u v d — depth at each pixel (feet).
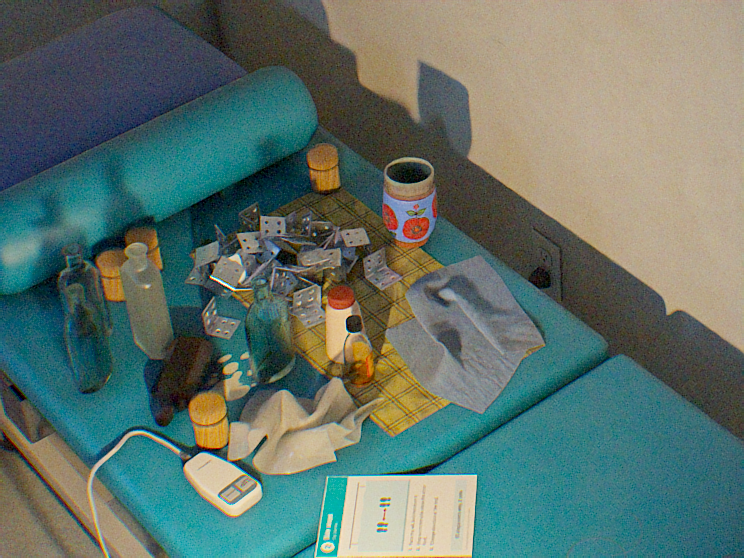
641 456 8.191
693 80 8.467
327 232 9.452
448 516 7.943
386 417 8.452
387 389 8.601
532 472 8.141
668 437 8.278
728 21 8.092
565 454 8.221
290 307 9.067
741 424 9.324
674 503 7.958
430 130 10.645
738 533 7.807
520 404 8.554
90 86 10.177
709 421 8.355
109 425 8.491
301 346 8.865
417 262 9.339
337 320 8.626
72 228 9.158
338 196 9.810
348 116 11.404
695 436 8.276
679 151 8.782
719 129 8.463
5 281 9.043
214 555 7.831
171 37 10.574
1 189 9.549
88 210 9.205
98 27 10.679
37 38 11.486
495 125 10.040
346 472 8.188
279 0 11.503
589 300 10.010
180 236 9.597
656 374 9.775
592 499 7.997
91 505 8.459
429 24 10.158
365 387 8.616
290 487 8.130
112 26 10.675
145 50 10.453
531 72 9.533
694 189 8.812
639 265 9.471
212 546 7.872
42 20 11.454
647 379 8.586
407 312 9.033
